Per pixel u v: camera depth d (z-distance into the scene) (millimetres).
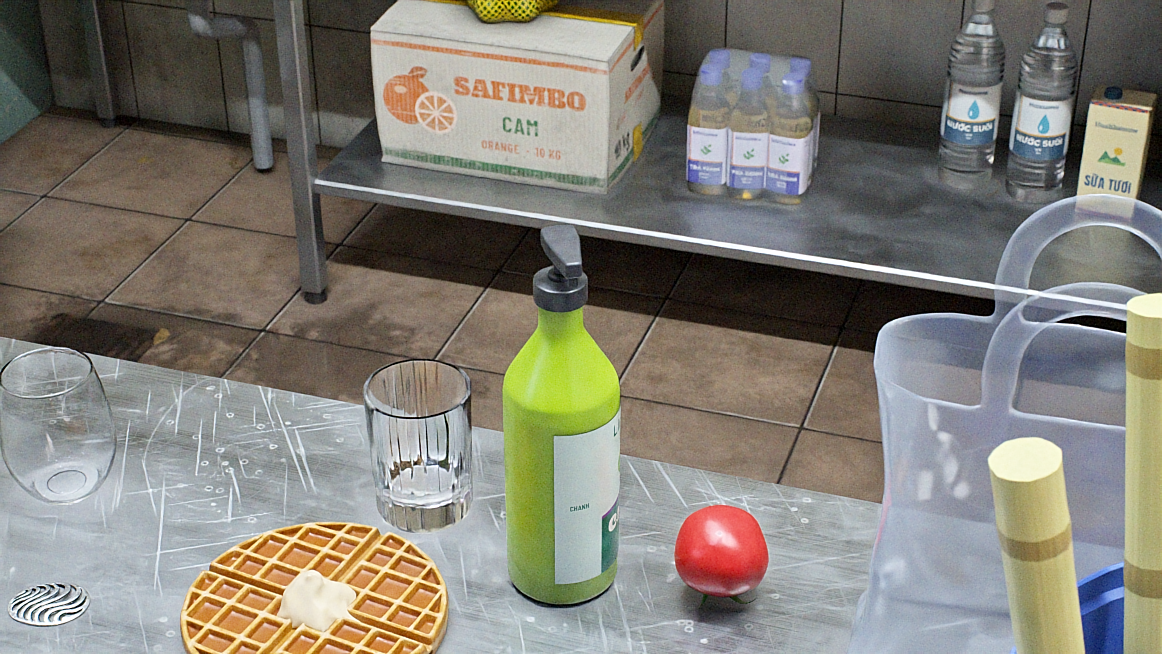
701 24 3264
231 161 3603
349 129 3617
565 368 1182
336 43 3526
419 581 1268
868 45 3184
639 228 2901
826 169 3063
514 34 2940
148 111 3751
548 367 1183
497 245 3318
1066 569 752
